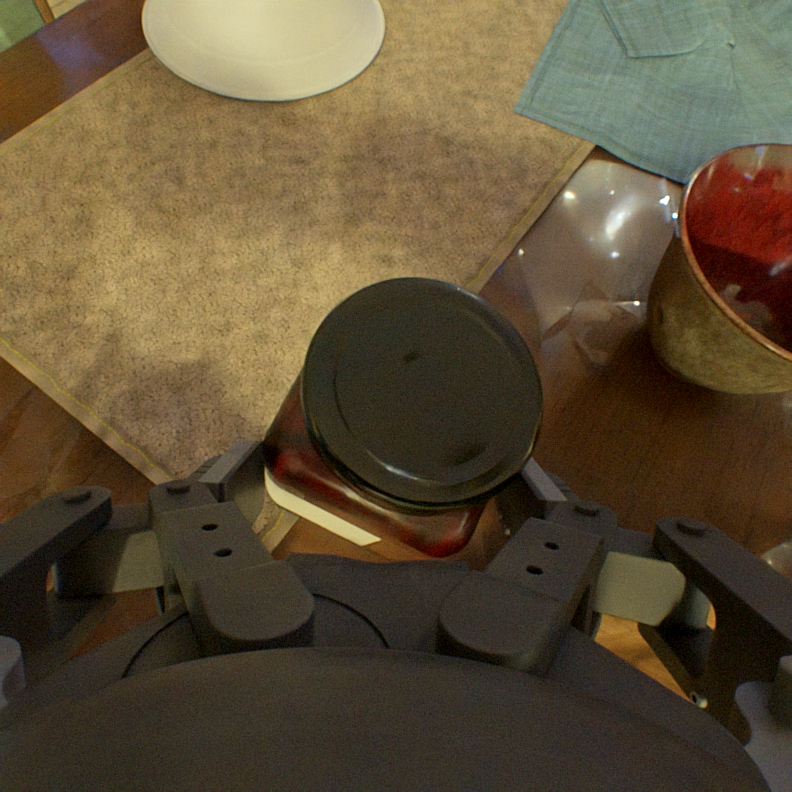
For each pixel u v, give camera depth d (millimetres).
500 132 305
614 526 100
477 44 335
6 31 365
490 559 214
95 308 241
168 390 228
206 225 264
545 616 59
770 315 247
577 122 312
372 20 325
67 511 97
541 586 70
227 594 61
